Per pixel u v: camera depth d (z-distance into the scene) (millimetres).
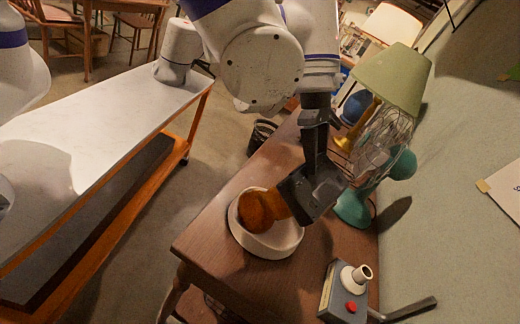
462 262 415
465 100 709
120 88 896
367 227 767
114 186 973
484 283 362
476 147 552
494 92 604
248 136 2353
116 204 920
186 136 1956
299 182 434
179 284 604
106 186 955
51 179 505
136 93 917
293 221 626
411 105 863
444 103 830
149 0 2030
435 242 507
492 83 633
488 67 694
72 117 675
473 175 512
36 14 1501
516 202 387
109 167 608
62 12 1659
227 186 645
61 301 678
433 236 524
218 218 554
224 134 2207
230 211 564
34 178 488
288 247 527
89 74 2029
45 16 1526
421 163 767
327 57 382
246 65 251
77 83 1859
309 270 545
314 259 577
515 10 762
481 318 340
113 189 960
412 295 476
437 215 553
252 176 719
